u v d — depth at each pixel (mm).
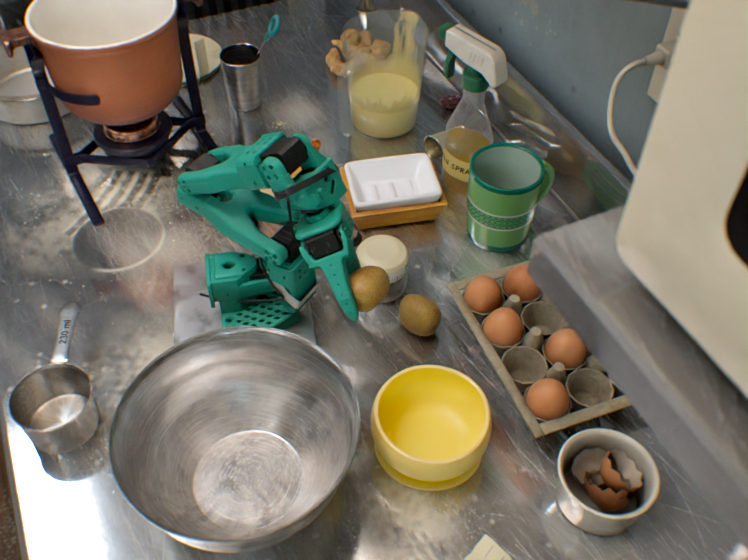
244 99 1200
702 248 301
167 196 1087
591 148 1004
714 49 266
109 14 1070
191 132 1182
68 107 1011
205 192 815
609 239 384
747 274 285
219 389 831
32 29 943
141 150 1073
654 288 336
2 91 1246
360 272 789
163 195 1088
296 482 799
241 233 824
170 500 761
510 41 1169
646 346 341
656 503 789
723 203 285
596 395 865
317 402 815
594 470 781
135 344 917
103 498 788
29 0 1351
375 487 798
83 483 799
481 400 817
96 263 1002
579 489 793
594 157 993
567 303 376
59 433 793
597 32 980
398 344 919
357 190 1039
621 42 945
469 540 762
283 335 801
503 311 875
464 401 841
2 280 982
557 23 1050
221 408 832
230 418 835
